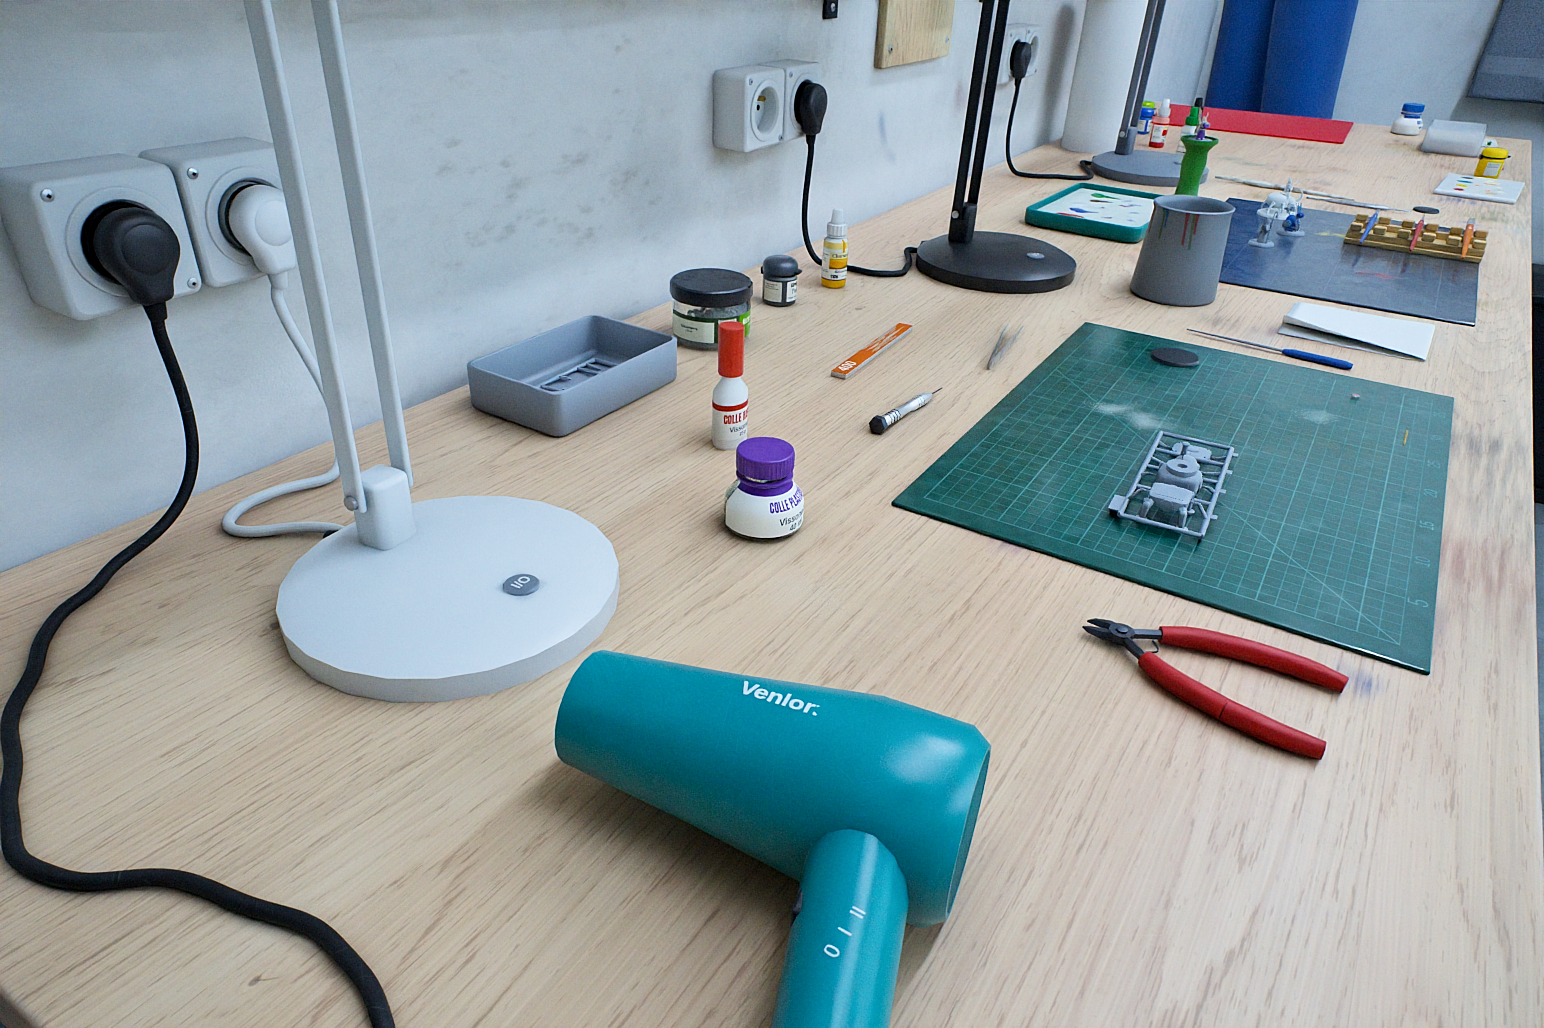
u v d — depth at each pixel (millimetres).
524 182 788
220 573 554
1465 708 500
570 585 518
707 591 557
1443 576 602
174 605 528
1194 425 766
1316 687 508
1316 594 575
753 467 585
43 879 377
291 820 409
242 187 581
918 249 1106
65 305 513
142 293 521
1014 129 1641
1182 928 382
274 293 588
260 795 420
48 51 506
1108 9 1592
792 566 583
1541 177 2374
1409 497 680
